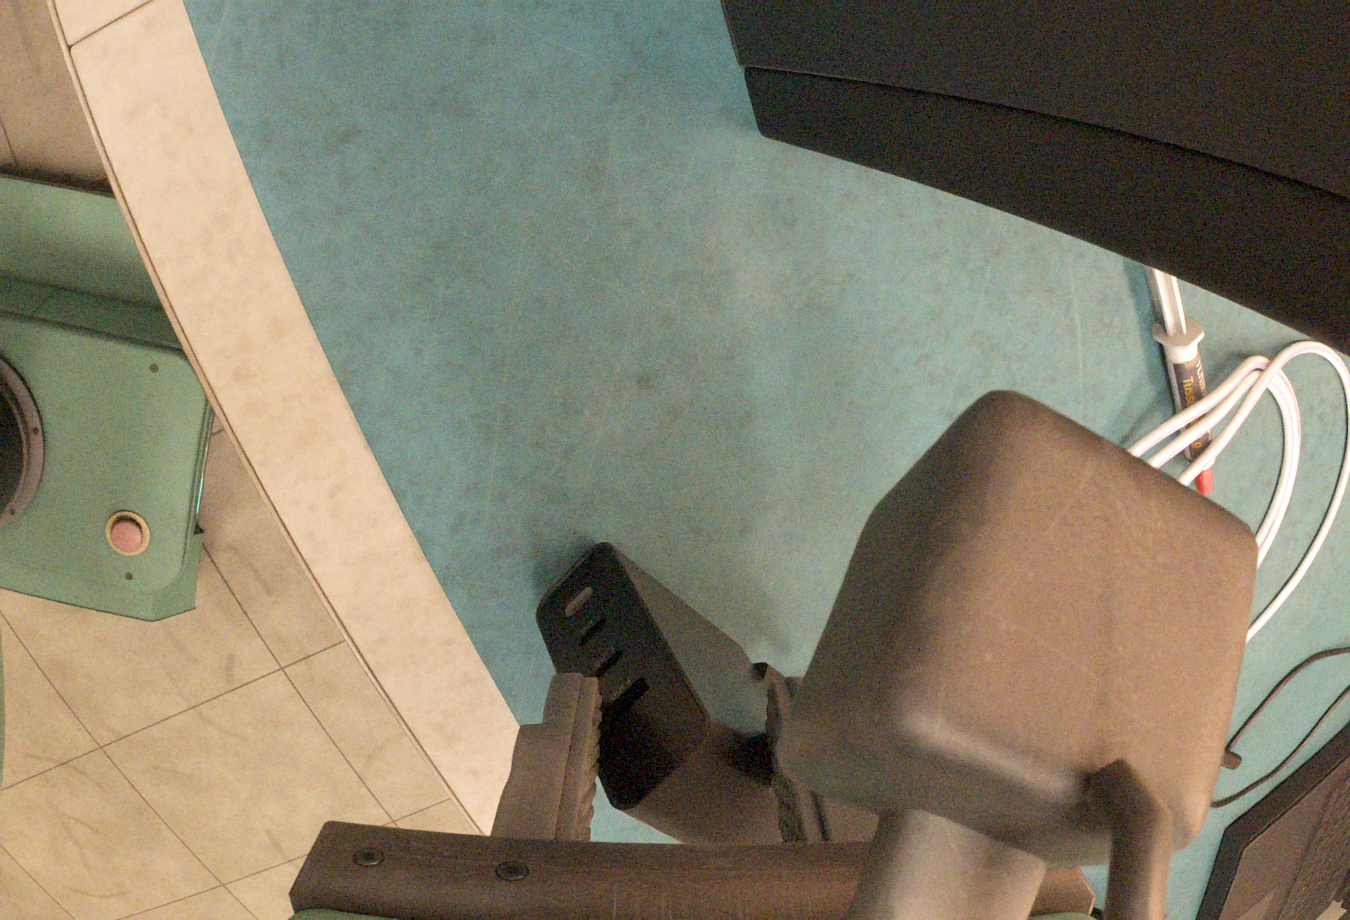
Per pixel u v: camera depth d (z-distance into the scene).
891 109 0.163
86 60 0.169
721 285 0.243
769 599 0.290
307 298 0.210
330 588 0.244
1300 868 0.564
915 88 0.152
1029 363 0.287
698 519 0.270
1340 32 0.068
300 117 0.192
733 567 0.281
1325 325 0.088
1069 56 0.111
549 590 0.263
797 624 0.298
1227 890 0.513
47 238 0.762
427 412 0.231
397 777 1.321
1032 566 0.051
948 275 0.264
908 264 0.259
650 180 0.226
